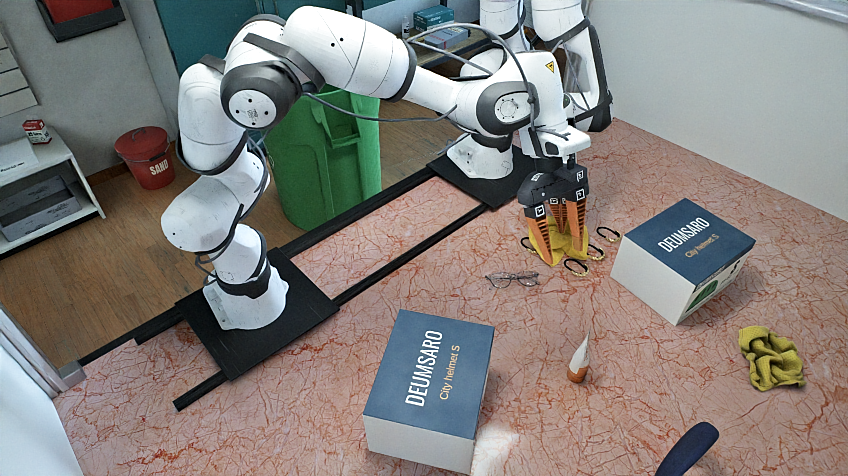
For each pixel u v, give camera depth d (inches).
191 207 38.08
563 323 49.78
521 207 62.22
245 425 42.74
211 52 100.19
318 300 51.00
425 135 129.57
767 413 42.56
